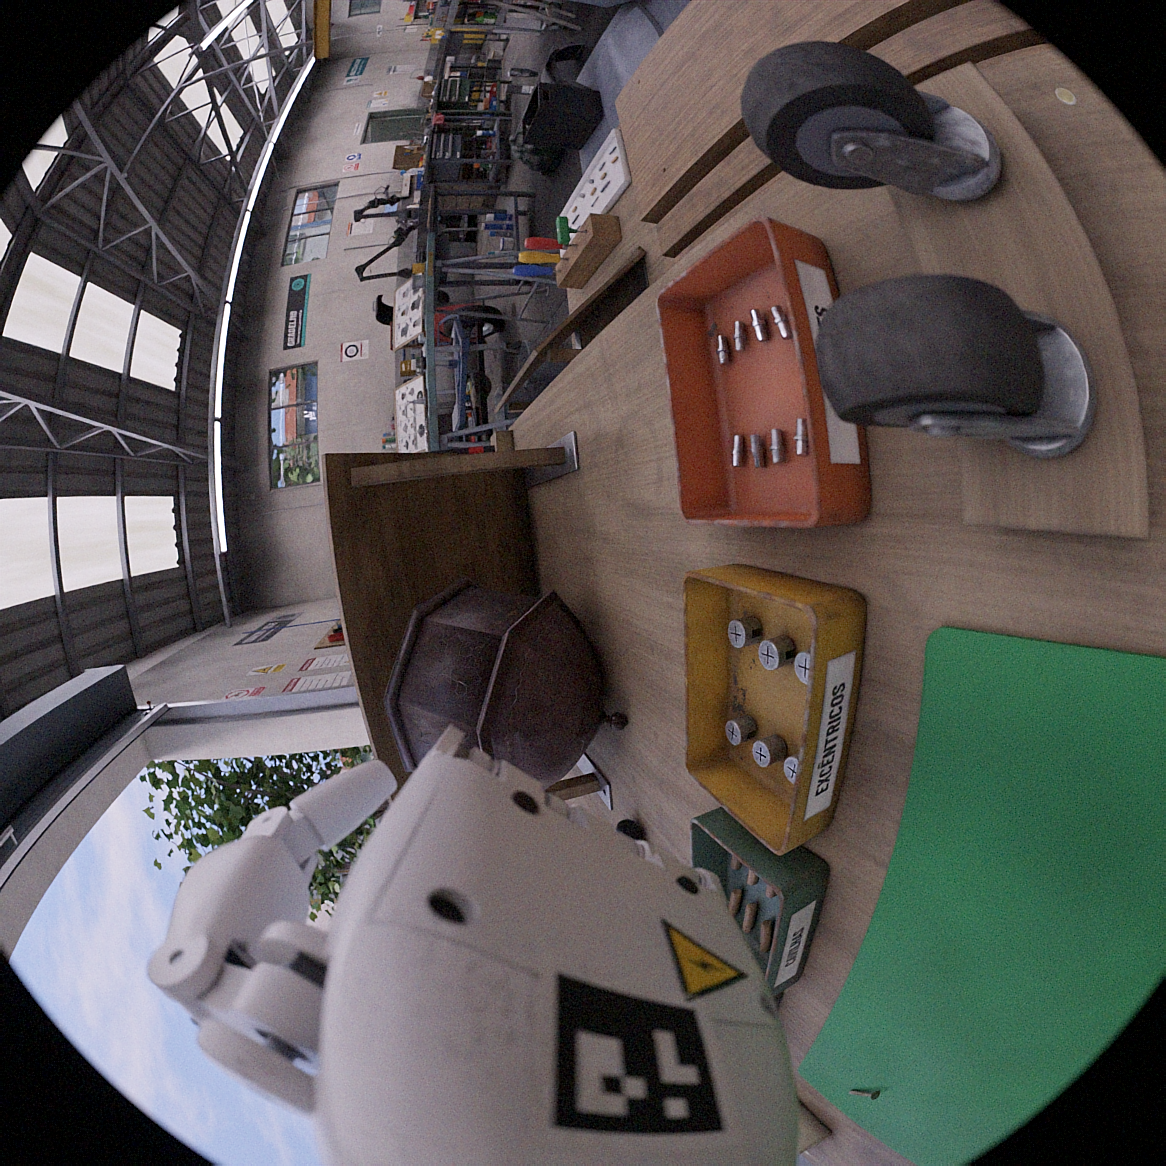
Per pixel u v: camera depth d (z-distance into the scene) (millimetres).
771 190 154
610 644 453
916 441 131
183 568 3840
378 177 4998
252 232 4356
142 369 2805
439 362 3640
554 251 2191
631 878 71
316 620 4195
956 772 120
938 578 131
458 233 5673
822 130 56
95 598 2310
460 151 3000
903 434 136
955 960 94
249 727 1746
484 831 60
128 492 2853
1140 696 51
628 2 907
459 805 63
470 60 4870
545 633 418
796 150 67
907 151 52
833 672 160
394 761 475
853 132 53
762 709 235
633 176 646
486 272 2081
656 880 76
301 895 59
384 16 2878
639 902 64
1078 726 73
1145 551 52
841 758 174
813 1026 172
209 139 2194
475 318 3747
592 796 603
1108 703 63
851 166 65
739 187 442
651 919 60
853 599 162
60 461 1752
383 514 478
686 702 251
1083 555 75
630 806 462
